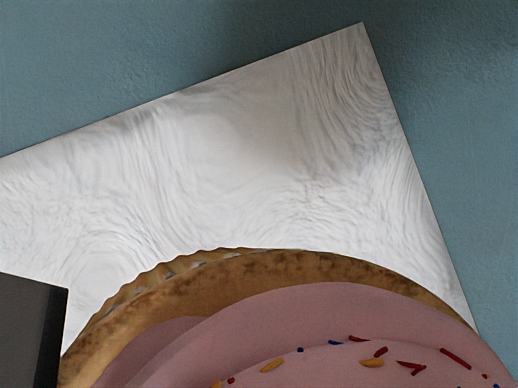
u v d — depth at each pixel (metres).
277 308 0.057
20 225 0.163
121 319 0.061
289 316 0.056
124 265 0.164
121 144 0.163
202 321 0.058
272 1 0.165
